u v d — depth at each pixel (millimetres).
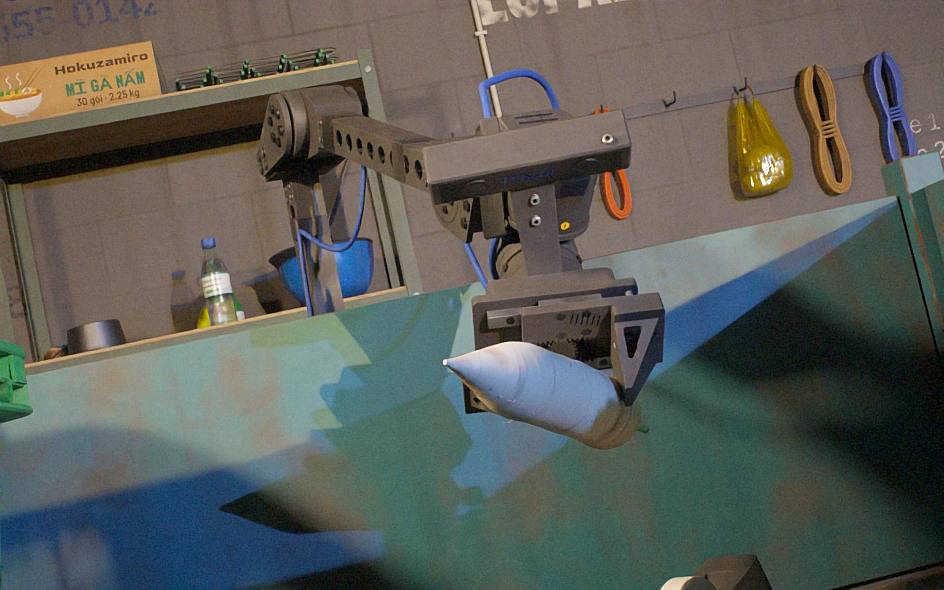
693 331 1072
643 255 1075
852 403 1082
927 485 1082
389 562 1017
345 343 1034
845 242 1099
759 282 1085
